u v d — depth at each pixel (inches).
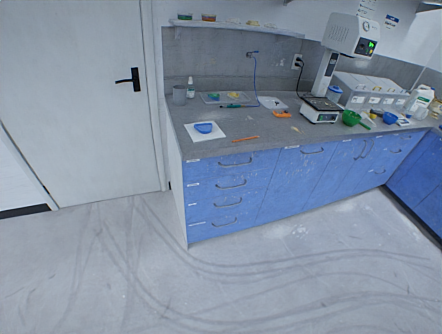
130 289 46.12
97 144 50.84
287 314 45.30
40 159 46.90
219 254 56.37
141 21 36.89
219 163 36.30
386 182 79.79
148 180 66.09
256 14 41.68
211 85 50.14
